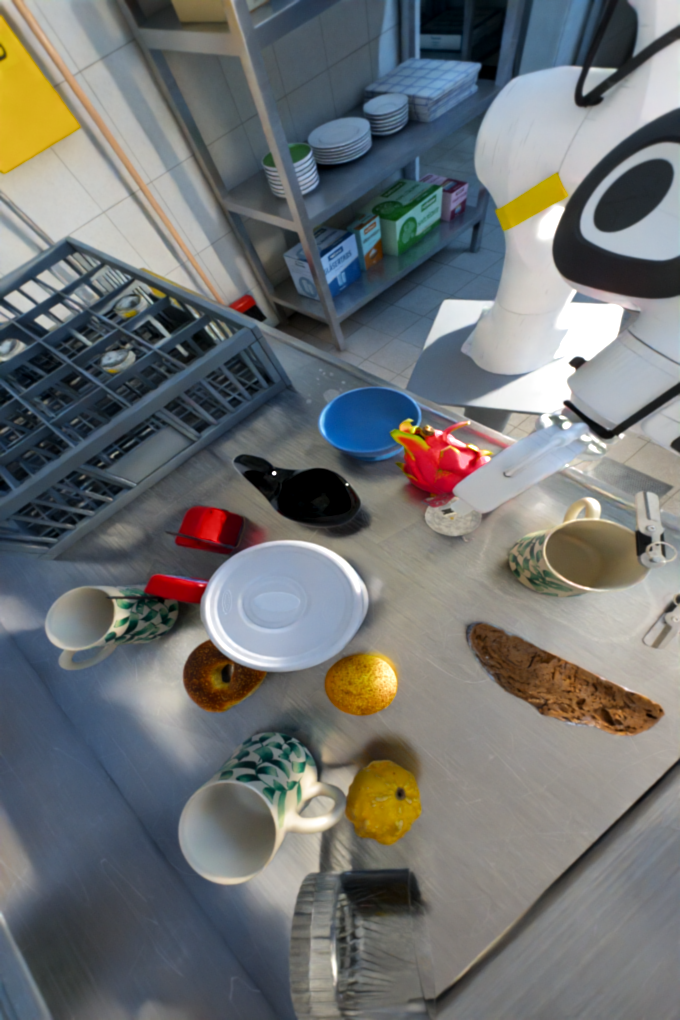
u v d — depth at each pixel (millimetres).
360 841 336
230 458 526
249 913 332
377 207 1475
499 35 2071
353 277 1542
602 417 238
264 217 1183
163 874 345
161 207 1177
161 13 867
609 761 325
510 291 518
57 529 521
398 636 396
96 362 648
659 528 294
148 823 373
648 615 361
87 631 405
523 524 416
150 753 398
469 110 1173
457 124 1183
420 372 704
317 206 1125
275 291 1636
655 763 319
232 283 1521
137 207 1139
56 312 1211
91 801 363
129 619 374
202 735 395
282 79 1127
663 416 211
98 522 518
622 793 316
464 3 2197
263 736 366
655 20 268
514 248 460
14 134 852
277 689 398
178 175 1143
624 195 177
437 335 730
